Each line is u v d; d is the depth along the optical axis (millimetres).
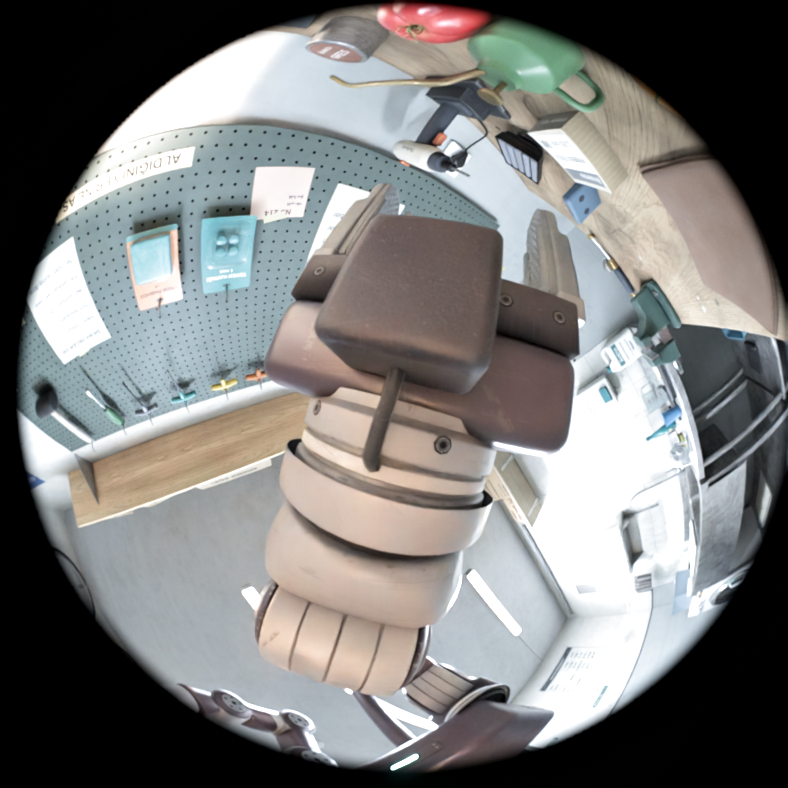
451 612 1120
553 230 75
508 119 148
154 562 410
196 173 121
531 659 876
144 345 278
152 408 380
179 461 565
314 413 54
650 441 847
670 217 75
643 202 105
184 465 572
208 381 546
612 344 883
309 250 424
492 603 1231
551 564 1544
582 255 941
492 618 1171
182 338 364
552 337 54
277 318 548
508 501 1609
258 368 621
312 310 62
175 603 335
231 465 697
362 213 86
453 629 1023
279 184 243
